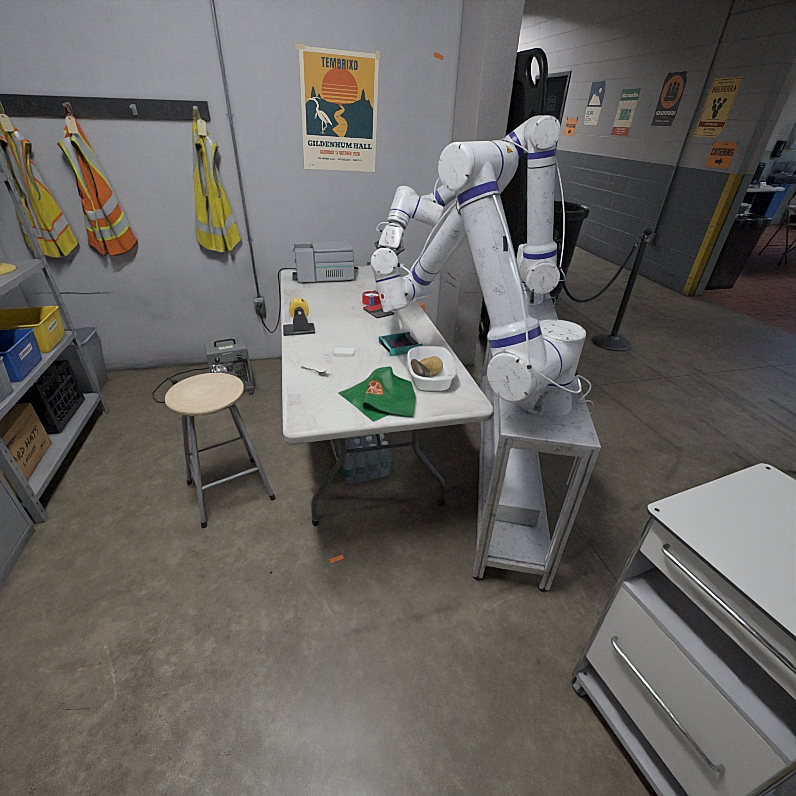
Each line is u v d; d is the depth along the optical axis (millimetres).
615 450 2550
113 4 2198
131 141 2503
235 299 3108
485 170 1187
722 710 957
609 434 2677
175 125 2506
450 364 1755
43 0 2142
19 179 2453
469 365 3373
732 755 956
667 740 1120
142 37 2284
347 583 1795
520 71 2348
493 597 1757
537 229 2014
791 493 1064
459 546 1960
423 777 1280
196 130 2482
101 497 2164
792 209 5412
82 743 1334
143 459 2402
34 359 2111
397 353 1911
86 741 1338
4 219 2572
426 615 1688
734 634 896
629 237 5516
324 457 2445
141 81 2374
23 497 1932
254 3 2306
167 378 3092
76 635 1602
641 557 1117
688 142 4595
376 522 2065
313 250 2598
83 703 1422
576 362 1417
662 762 1231
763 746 887
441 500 2142
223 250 2839
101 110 2389
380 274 1623
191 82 2421
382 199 2961
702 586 914
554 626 1663
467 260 2906
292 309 2021
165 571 1827
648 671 1133
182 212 2746
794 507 1026
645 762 1230
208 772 1281
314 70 2508
